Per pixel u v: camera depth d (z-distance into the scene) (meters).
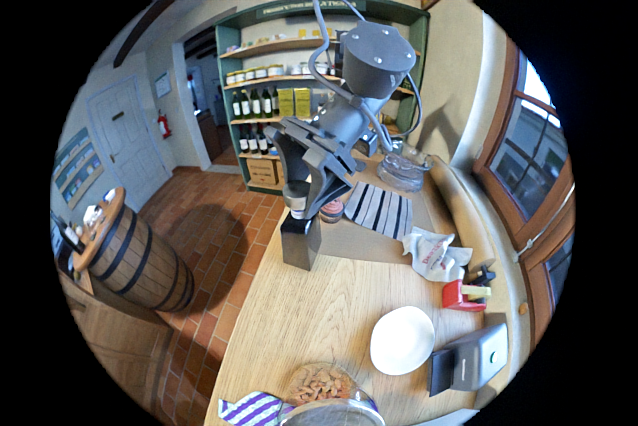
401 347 0.179
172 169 2.135
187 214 1.521
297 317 0.240
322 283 0.288
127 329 0.266
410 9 0.240
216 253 1.216
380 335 0.201
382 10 0.357
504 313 0.109
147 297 0.483
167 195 1.773
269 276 0.295
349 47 0.070
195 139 1.799
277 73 0.840
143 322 0.407
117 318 0.229
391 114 1.093
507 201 0.226
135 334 0.308
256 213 1.552
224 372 0.146
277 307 0.252
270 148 1.489
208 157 2.186
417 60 0.545
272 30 0.700
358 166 0.561
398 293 0.263
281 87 1.126
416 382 0.121
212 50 1.905
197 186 1.894
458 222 0.325
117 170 1.004
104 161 0.730
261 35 0.736
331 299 0.265
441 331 0.186
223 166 2.230
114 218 0.320
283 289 0.277
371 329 0.219
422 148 0.748
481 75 0.175
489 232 0.249
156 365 0.328
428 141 0.672
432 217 0.405
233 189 1.821
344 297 0.267
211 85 2.975
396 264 0.310
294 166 0.201
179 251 1.180
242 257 1.210
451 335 0.171
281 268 0.308
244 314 0.236
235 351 0.181
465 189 0.382
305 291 0.276
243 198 1.706
